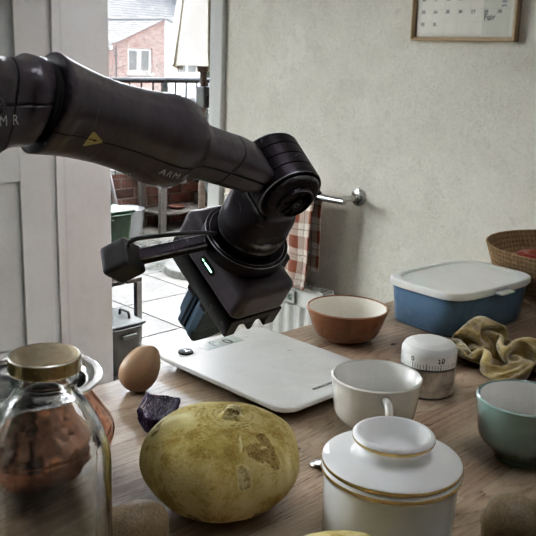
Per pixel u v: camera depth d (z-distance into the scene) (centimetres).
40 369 46.9
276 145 58.9
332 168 186.3
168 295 445.5
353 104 179.1
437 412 88.2
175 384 93.2
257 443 63.8
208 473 61.2
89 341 307.0
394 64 169.8
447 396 91.8
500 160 156.1
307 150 190.9
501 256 127.9
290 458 65.1
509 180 155.4
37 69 43.2
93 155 47.8
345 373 84.4
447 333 112.3
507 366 97.9
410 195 172.2
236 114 206.1
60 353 49.1
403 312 116.9
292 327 194.0
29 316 281.7
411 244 174.0
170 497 62.9
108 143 47.5
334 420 85.4
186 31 445.3
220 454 62.1
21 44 259.0
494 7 151.0
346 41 177.7
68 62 44.5
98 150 47.6
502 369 97.7
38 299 282.8
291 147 59.2
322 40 182.5
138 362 88.7
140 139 48.3
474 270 123.1
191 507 62.3
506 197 156.4
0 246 270.2
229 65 205.1
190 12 443.2
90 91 44.8
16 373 47.3
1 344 278.0
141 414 81.6
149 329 389.8
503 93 153.4
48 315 286.9
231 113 207.4
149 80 608.2
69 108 43.9
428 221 170.0
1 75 41.2
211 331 72.7
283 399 85.7
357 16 174.6
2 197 267.0
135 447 78.0
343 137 182.6
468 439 82.1
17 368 47.2
